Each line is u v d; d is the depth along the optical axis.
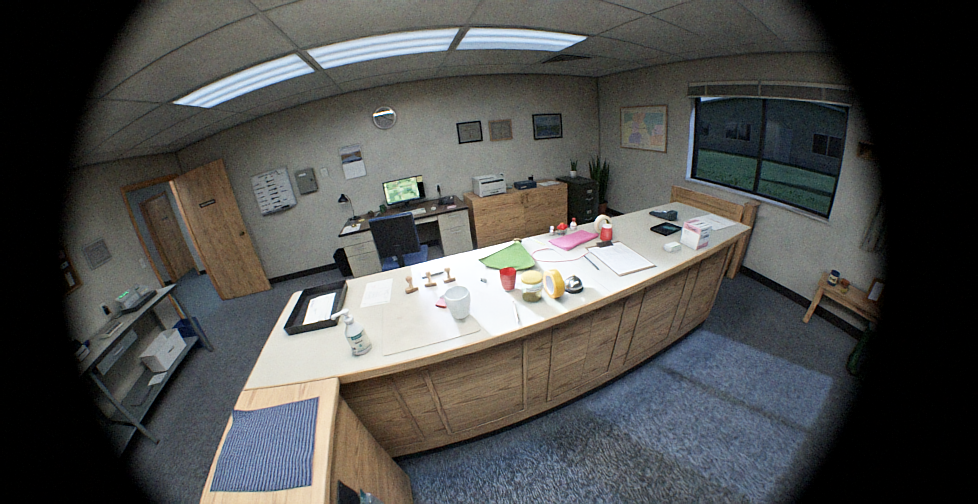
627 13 1.282
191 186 2.417
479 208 3.466
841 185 0.974
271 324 2.528
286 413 0.589
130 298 1.288
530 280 0.948
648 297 1.214
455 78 3.197
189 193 2.435
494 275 1.206
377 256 3.062
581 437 1.224
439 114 3.338
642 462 0.989
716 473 0.768
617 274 1.060
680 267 1.055
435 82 3.151
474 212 3.468
